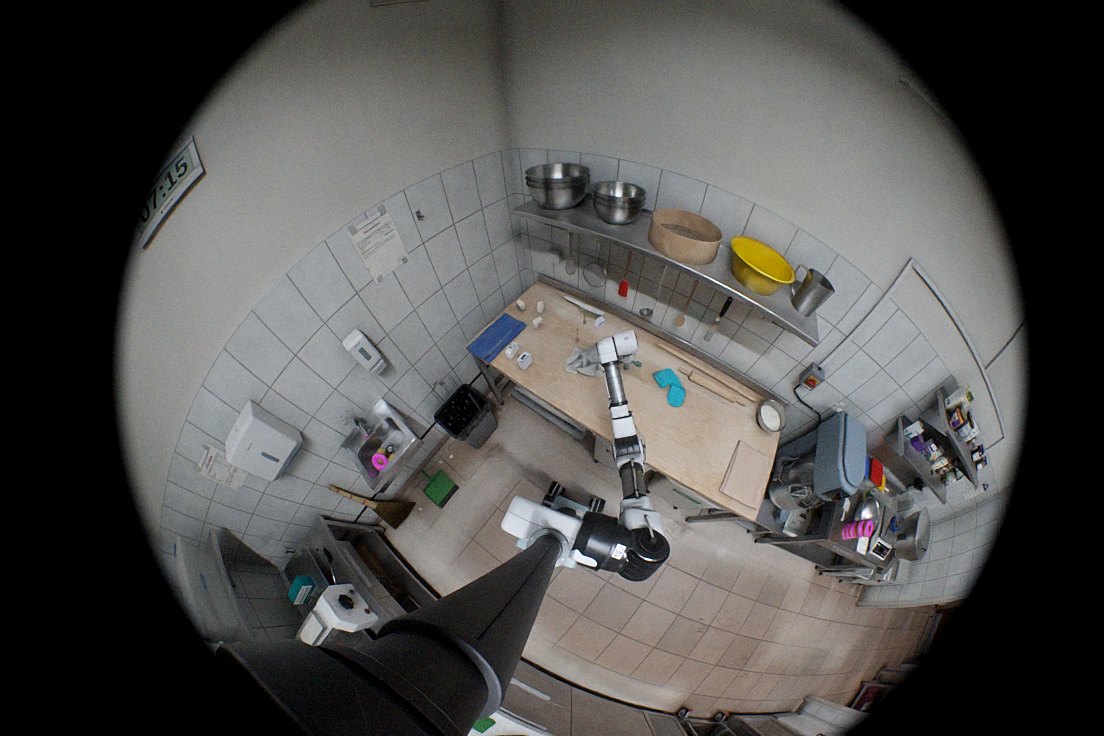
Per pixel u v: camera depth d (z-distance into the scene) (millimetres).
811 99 254
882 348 616
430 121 664
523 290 1981
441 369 1620
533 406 2064
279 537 675
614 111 709
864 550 656
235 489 422
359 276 844
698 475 1098
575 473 1918
